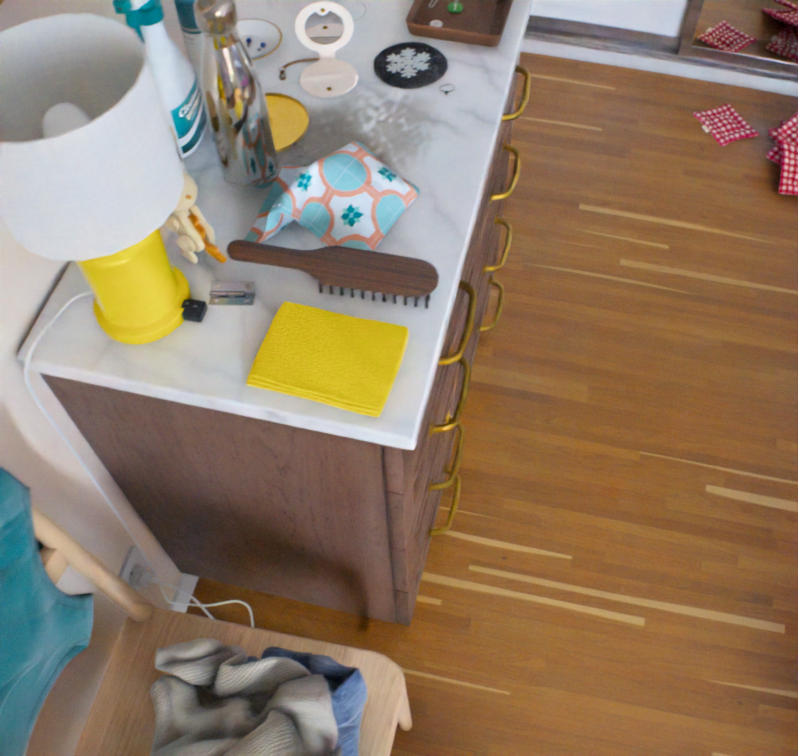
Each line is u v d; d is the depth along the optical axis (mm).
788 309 1992
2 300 885
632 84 2440
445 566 1659
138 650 1120
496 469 1772
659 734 1481
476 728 1493
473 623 1597
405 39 1203
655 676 1538
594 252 2090
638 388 1876
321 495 1069
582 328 1965
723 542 1678
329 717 927
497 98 1130
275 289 956
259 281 963
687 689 1524
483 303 1764
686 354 1924
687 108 2383
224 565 1433
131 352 912
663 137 2316
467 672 1548
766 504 1721
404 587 1309
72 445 1092
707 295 2016
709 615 1598
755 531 1690
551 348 1936
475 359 1921
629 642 1573
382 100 1130
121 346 916
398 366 889
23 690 908
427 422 1118
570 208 2170
